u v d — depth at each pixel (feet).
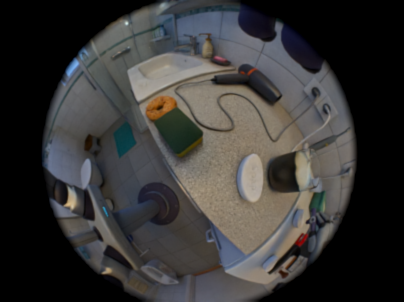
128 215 1.164
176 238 2.561
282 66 0.416
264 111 0.754
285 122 0.741
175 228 2.705
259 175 0.493
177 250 2.352
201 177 0.569
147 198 2.591
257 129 0.681
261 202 0.518
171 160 0.595
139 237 2.389
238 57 0.806
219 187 0.553
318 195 0.383
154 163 3.394
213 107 0.727
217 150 0.620
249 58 0.694
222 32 0.493
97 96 1.902
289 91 0.590
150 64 1.299
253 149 0.629
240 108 0.739
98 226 0.432
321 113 0.281
